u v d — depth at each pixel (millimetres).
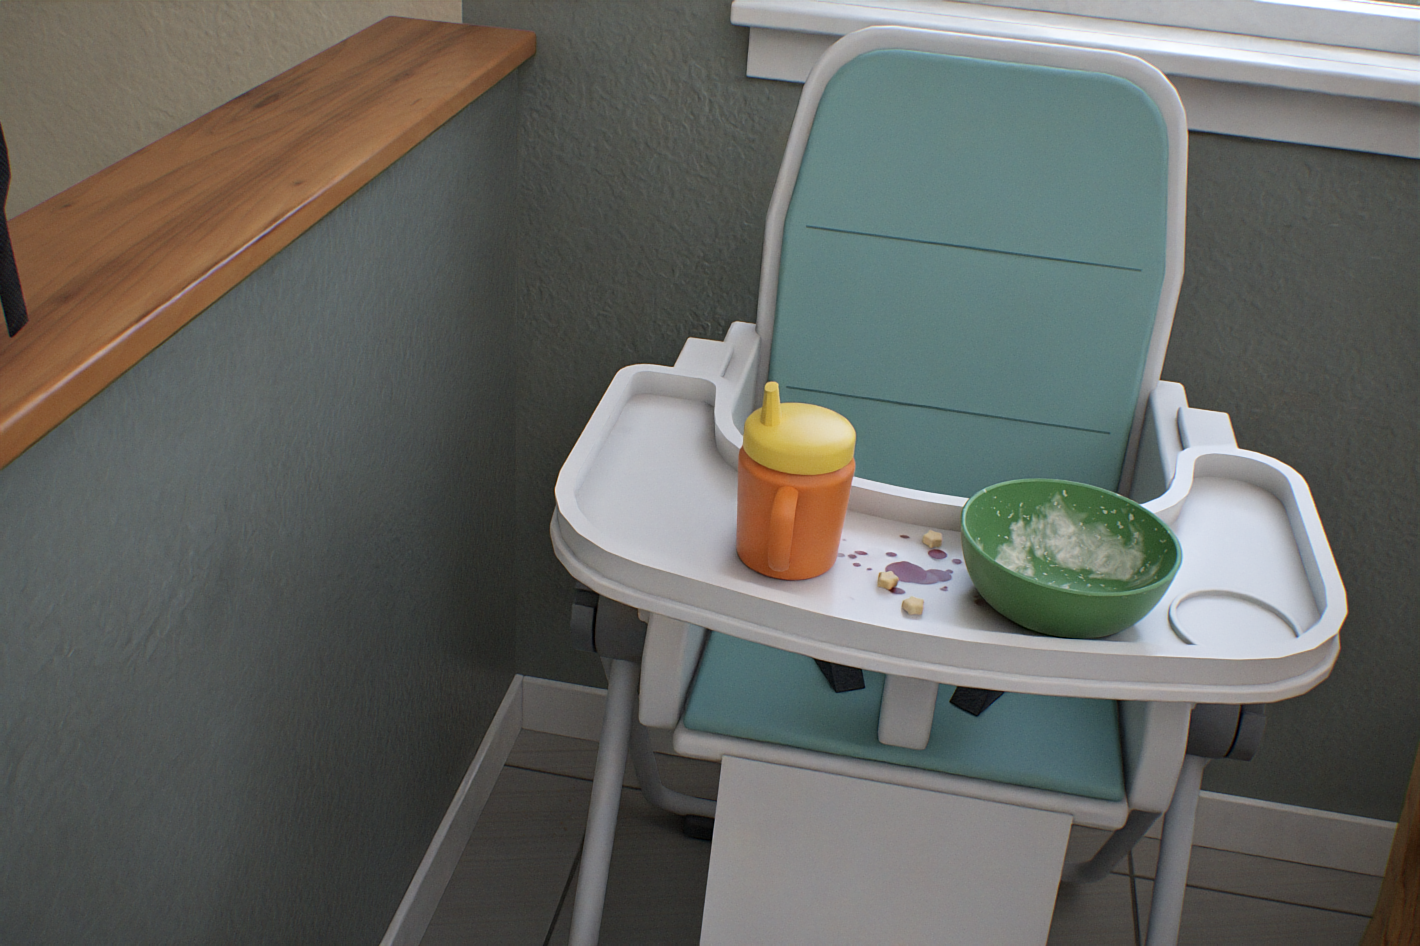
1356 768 1758
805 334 1253
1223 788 1807
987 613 882
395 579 1389
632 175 1560
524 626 1879
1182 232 1198
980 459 1259
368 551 1305
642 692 1093
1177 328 1534
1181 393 1234
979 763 1062
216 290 904
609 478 991
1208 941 1702
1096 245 1195
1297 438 1569
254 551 1068
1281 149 1427
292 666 1171
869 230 1220
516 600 1861
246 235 947
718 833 1104
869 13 1402
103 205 977
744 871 1109
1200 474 1054
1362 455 1565
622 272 1617
